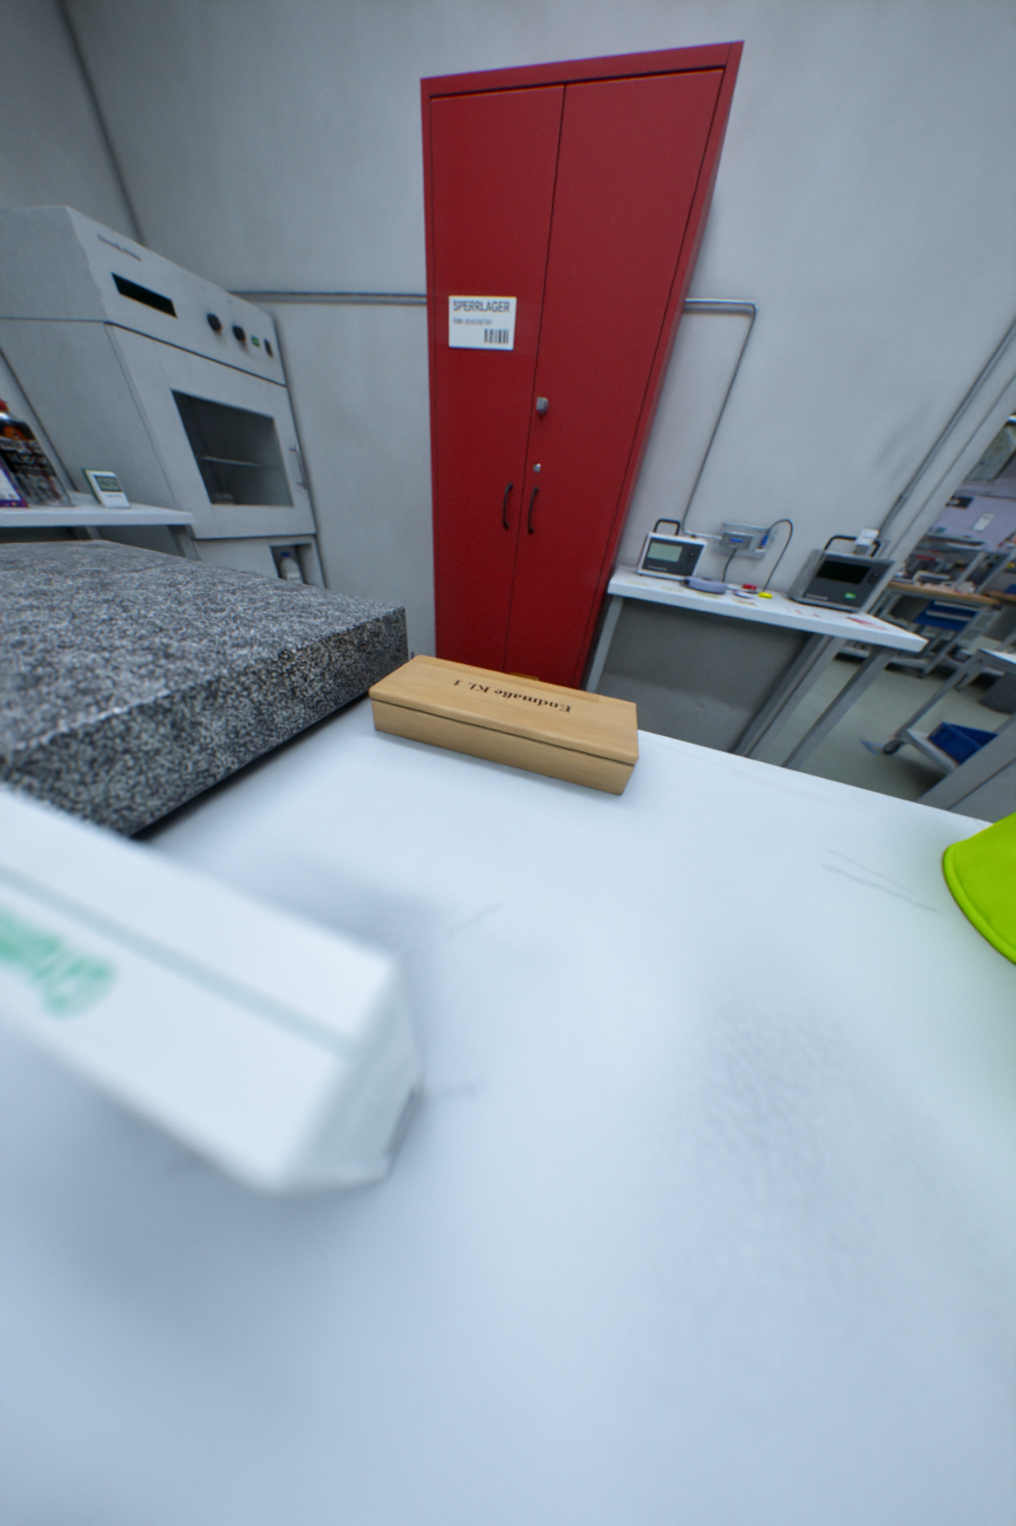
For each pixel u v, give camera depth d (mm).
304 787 232
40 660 182
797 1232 105
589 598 1244
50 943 51
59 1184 98
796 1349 90
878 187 851
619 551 1473
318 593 341
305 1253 94
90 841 65
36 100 1128
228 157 1197
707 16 805
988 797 1473
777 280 975
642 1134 119
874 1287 98
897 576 3877
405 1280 92
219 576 350
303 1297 89
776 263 960
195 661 200
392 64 984
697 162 703
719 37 814
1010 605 3552
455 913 174
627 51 861
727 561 1370
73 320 1056
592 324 875
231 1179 102
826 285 953
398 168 1088
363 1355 83
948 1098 135
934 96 770
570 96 709
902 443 1062
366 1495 72
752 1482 76
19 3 1059
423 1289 91
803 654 1397
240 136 1160
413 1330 87
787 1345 90
